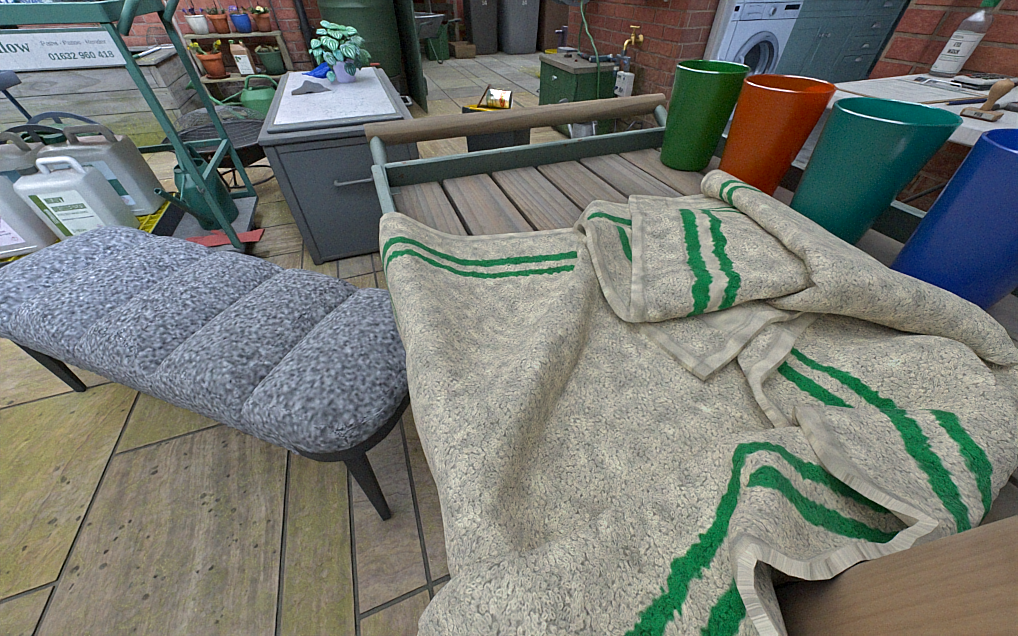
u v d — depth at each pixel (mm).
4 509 900
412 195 401
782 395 201
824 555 107
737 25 2731
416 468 978
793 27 2924
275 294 819
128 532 864
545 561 121
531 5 5602
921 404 186
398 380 729
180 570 810
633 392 208
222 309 842
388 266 264
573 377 215
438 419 166
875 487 133
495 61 5501
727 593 129
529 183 423
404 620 749
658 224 296
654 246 283
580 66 2568
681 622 122
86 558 826
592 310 246
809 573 102
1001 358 208
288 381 659
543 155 458
